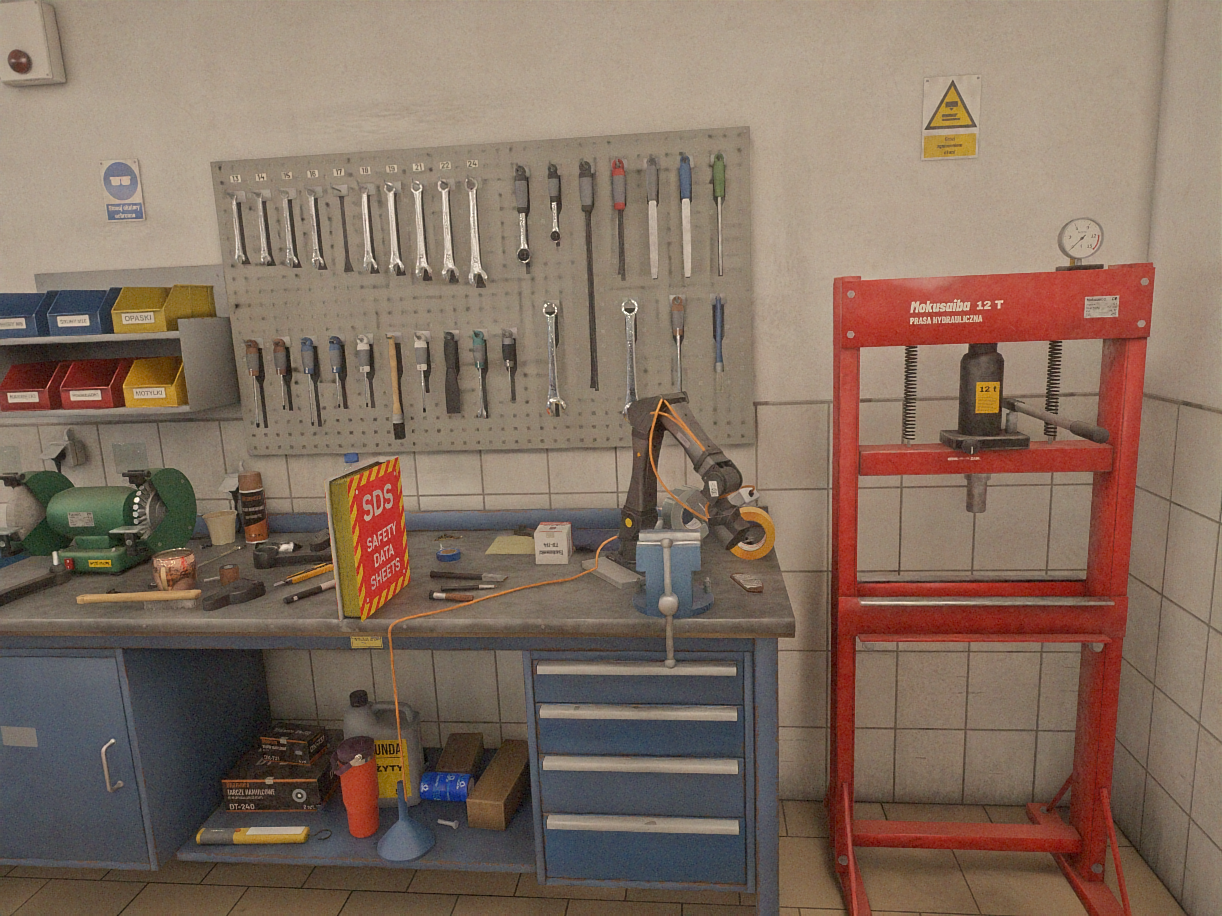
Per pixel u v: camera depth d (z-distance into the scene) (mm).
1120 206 2119
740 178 2204
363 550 1767
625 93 2194
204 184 2362
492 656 2551
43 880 2322
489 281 2307
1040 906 2064
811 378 2286
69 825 2020
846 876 2141
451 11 2200
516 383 2355
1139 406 1851
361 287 2372
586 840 1875
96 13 2301
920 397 2264
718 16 2133
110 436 2544
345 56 2252
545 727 1831
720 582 1908
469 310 2351
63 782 1997
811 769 2510
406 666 2589
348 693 2629
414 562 2159
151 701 2004
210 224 2383
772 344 2279
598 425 2353
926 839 2136
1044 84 2083
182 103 2324
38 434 2571
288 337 2398
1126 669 2285
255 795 2207
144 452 2543
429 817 2159
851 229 2199
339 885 2249
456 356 2358
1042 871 2186
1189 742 1992
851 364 1900
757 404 2315
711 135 2191
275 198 2326
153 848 2007
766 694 1755
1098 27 2046
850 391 1912
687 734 1798
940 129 2124
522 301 2308
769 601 1778
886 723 2456
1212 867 1910
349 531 1734
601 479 2404
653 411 1835
